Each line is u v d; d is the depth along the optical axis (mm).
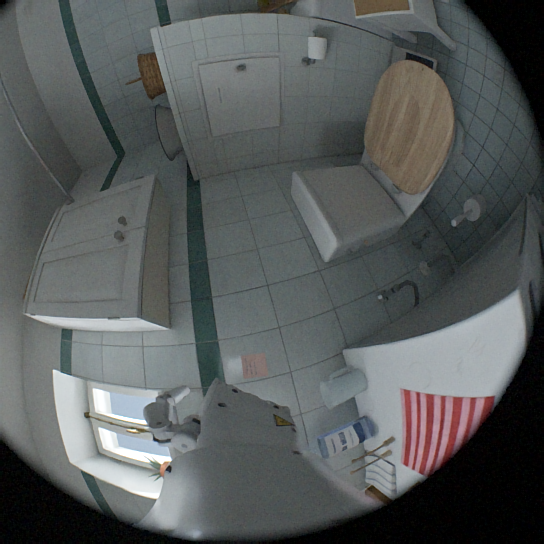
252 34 500
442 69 284
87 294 443
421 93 283
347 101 767
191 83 632
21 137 654
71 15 383
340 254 600
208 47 524
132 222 600
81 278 478
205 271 690
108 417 450
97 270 493
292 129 882
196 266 707
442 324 133
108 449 312
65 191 794
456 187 466
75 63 712
